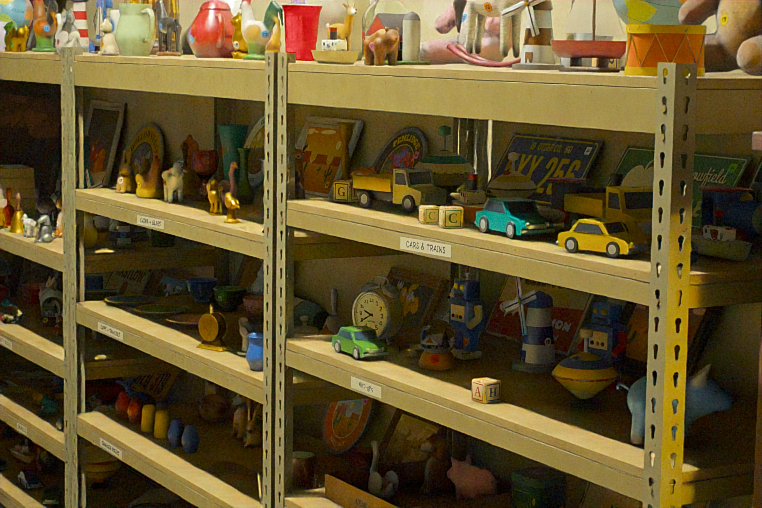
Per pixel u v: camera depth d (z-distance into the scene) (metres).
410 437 3.885
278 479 3.440
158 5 4.419
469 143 3.587
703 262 2.482
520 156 3.462
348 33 3.598
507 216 2.756
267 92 3.398
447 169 3.327
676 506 2.385
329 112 4.242
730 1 2.610
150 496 4.865
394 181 3.173
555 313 3.343
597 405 2.806
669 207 2.320
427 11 3.809
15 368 5.622
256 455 4.106
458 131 3.573
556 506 3.166
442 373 3.077
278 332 3.407
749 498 2.952
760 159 2.875
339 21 3.770
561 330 3.306
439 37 3.770
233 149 4.279
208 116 4.892
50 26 5.205
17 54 4.805
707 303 2.374
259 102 4.591
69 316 4.525
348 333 3.222
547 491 3.149
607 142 3.256
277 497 3.448
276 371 3.423
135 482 5.236
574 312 3.296
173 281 5.119
